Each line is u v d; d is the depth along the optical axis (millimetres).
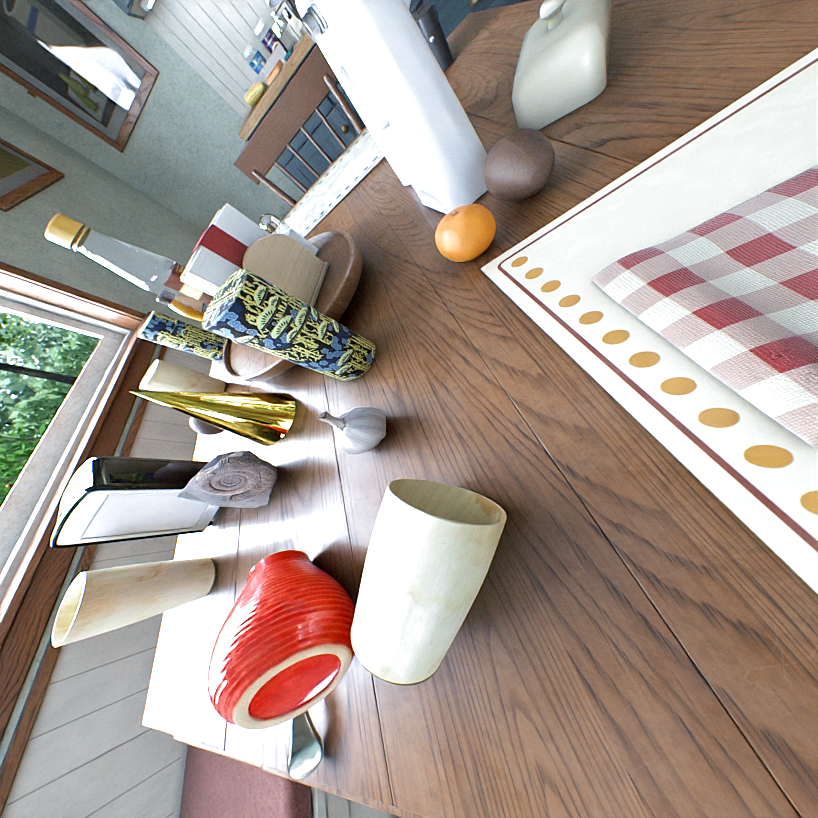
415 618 133
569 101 281
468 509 195
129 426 1011
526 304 229
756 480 126
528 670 150
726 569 124
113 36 1308
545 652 149
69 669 630
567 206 248
